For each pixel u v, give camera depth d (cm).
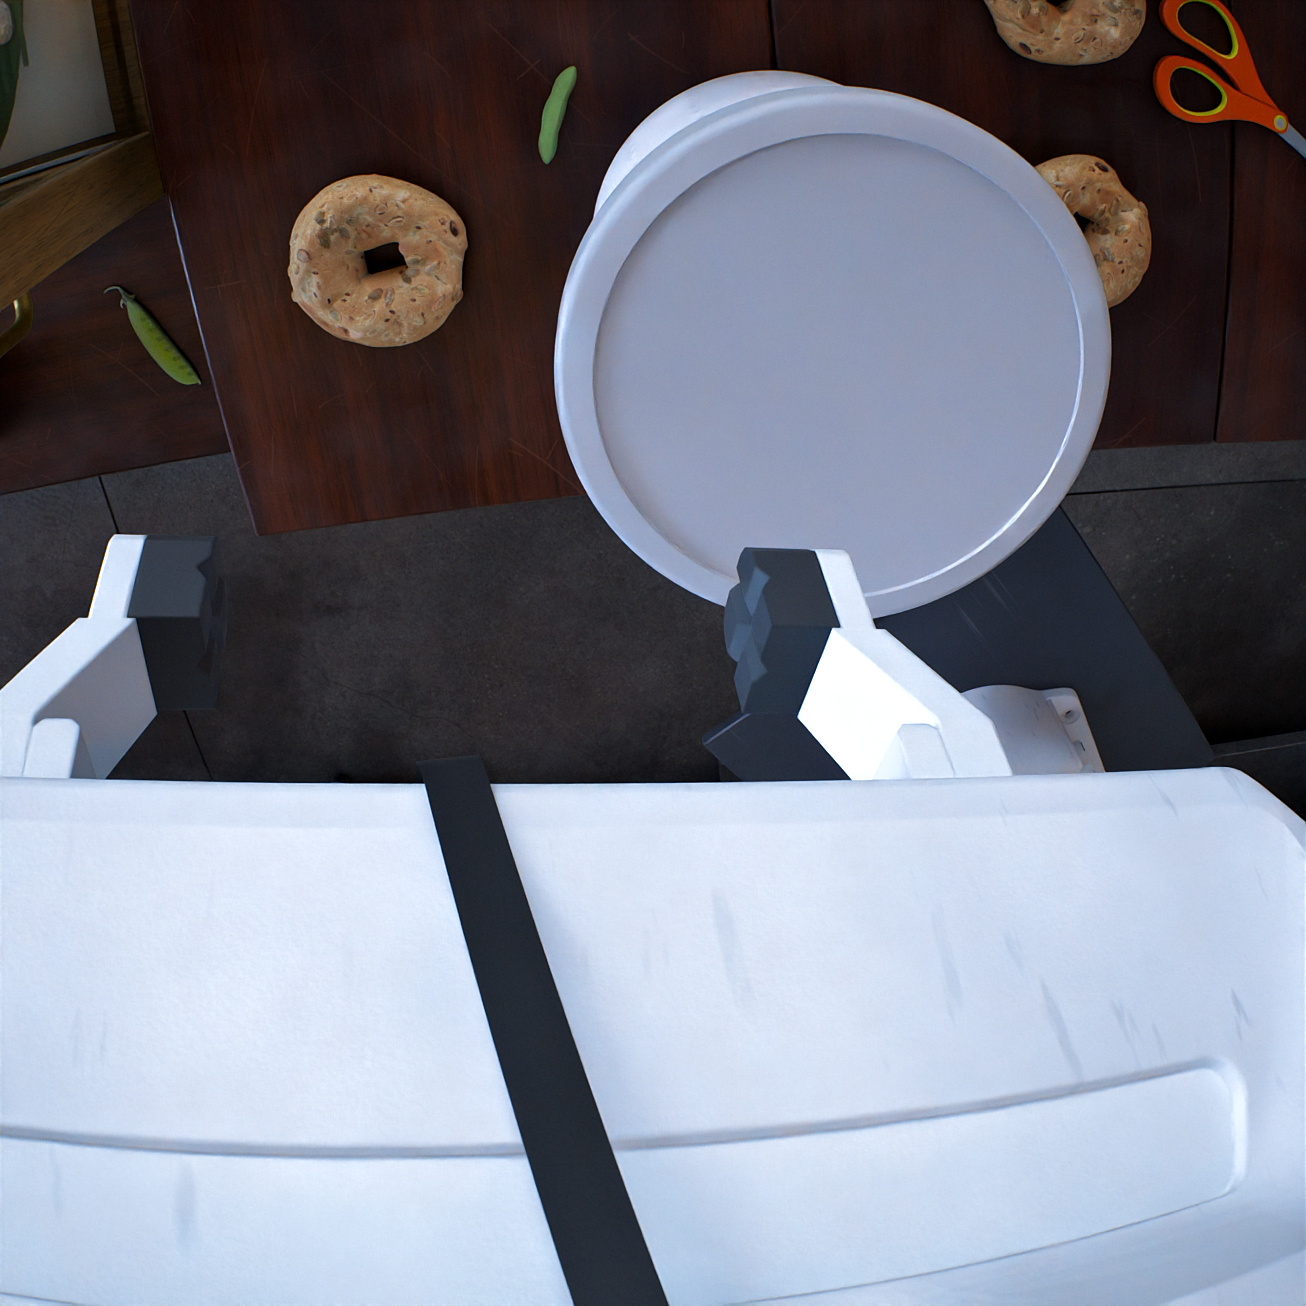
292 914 10.1
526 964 9.5
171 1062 9.0
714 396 40.9
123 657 13.4
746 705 16.0
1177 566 190.5
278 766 213.0
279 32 49.5
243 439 62.6
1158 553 189.0
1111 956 11.0
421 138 53.3
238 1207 8.5
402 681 202.2
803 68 51.4
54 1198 8.1
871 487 43.1
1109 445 63.4
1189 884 11.8
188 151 52.8
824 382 40.6
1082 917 11.3
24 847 10.0
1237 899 11.7
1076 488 181.9
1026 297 38.6
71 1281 7.7
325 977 9.8
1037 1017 10.5
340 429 62.4
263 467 63.6
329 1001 9.6
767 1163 9.5
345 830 10.8
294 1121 8.9
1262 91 49.6
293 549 186.6
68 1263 7.8
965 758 13.6
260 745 210.1
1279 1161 9.4
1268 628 198.4
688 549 44.5
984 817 12.0
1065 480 42.7
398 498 65.0
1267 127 50.8
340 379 60.7
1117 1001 10.7
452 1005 9.8
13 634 194.7
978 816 12.0
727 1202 9.2
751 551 15.7
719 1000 10.2
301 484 64.3
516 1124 9.2
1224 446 176.8
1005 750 86.1
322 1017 9.5
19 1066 8.6
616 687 203.7
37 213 47.5
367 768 213.5
